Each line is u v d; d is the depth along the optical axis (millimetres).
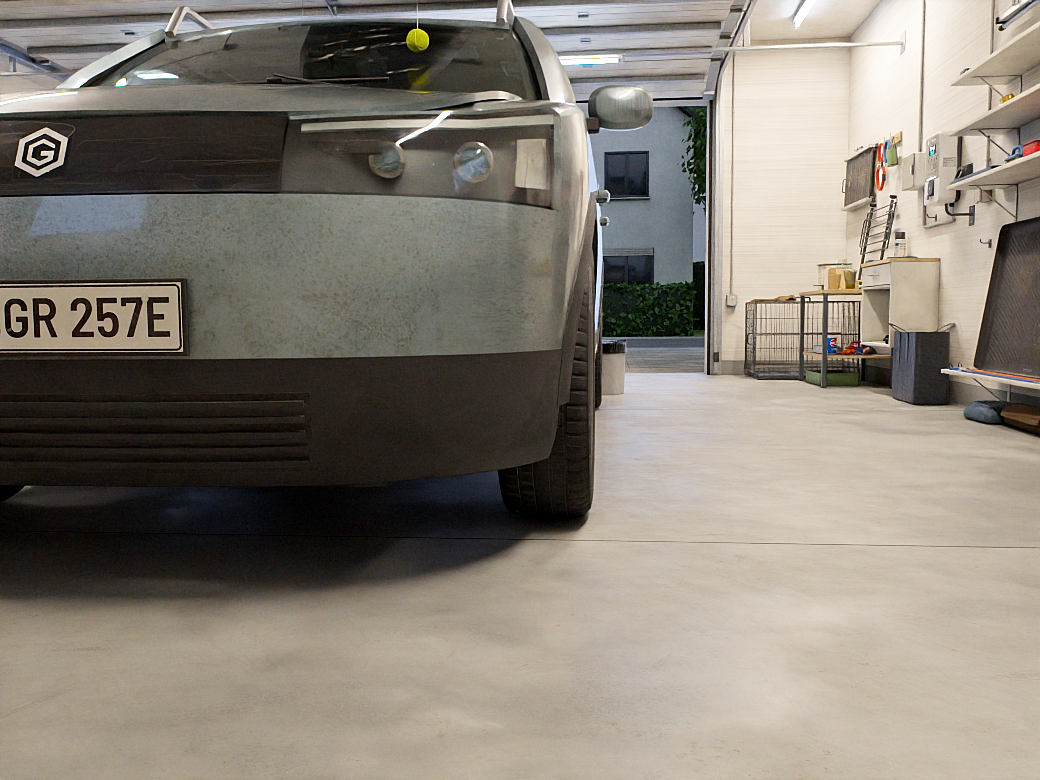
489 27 3106
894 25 6254
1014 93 4400
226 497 2584
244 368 1504
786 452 3352
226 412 1519
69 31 6193
